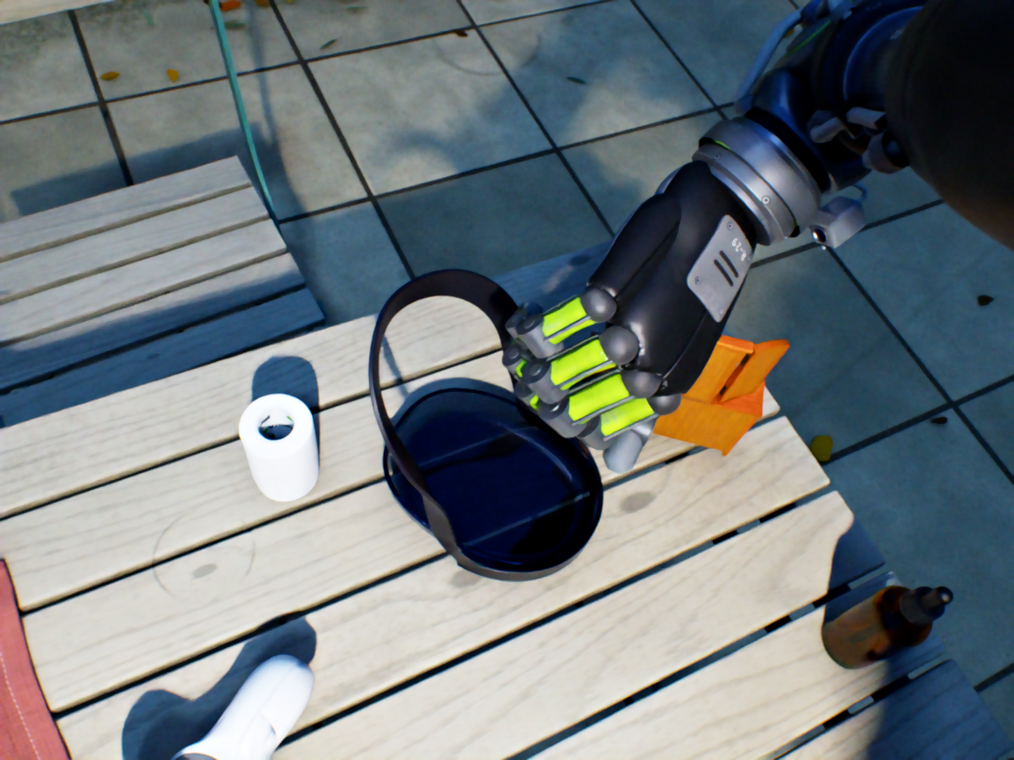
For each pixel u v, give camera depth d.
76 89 1.707
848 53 0.335
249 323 0.943
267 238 1.006
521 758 1.177
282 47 1.845
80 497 0.562
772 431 0.657
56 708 0.497
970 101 0.185
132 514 0.560
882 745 0.546
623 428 0.409
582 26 2.011
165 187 1.025
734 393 0.573
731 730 0.539
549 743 1.192
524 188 1.724
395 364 0.644
